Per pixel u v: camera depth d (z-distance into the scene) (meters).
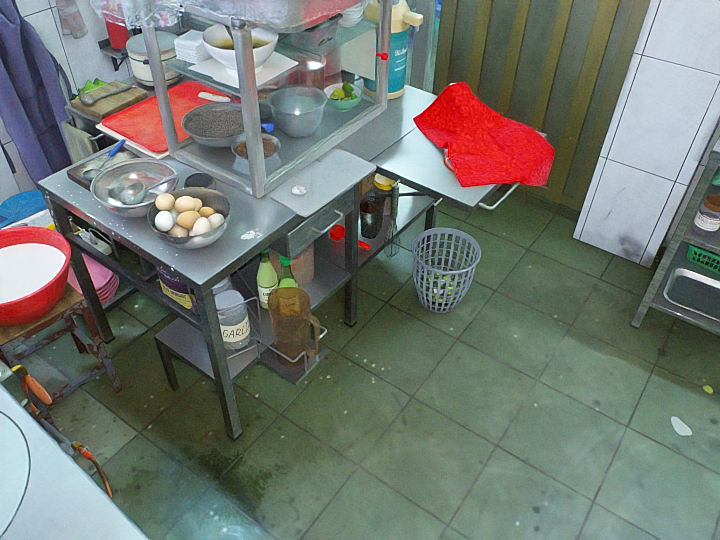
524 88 2.556
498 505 1.717
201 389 1.983
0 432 1.021
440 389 2.002
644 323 2.235
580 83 2.390
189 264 1.448
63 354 2.077
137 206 1.494
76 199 1.623
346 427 1.891
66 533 0.901
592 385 2.026
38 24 2.212
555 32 2.338
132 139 1.814
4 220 2.167
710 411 1.961
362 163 1.760
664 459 1.833
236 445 1.838
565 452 1.843
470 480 1.771
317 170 1.729
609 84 2.327
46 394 1.553
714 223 1.869
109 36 2.395
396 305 2.275
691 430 1.908
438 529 1.665
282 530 1.654
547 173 1.876
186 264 1.447
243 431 1.874
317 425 1.894
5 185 2.337
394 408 1.946
